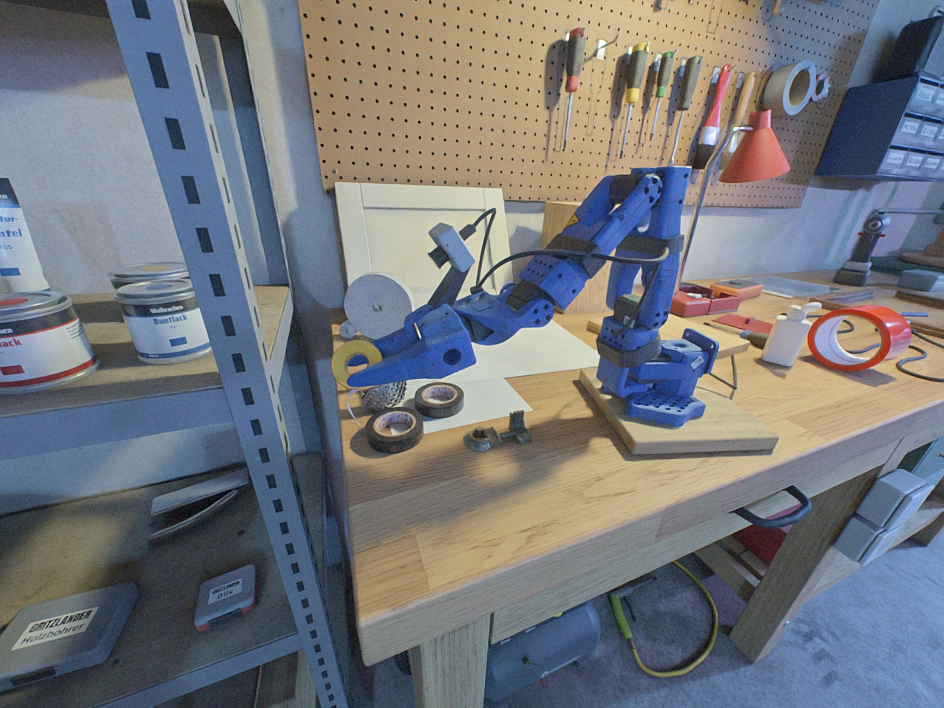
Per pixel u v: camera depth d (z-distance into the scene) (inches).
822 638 39.84
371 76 24.64
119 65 20.78
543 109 29.85
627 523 11.62
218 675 19.74
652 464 14.07
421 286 28.12
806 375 21.72
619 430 15.48
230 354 13.38
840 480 23.53
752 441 14.79
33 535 25.61
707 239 44.46
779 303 36.45
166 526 26.67
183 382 13.96
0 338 12.07
